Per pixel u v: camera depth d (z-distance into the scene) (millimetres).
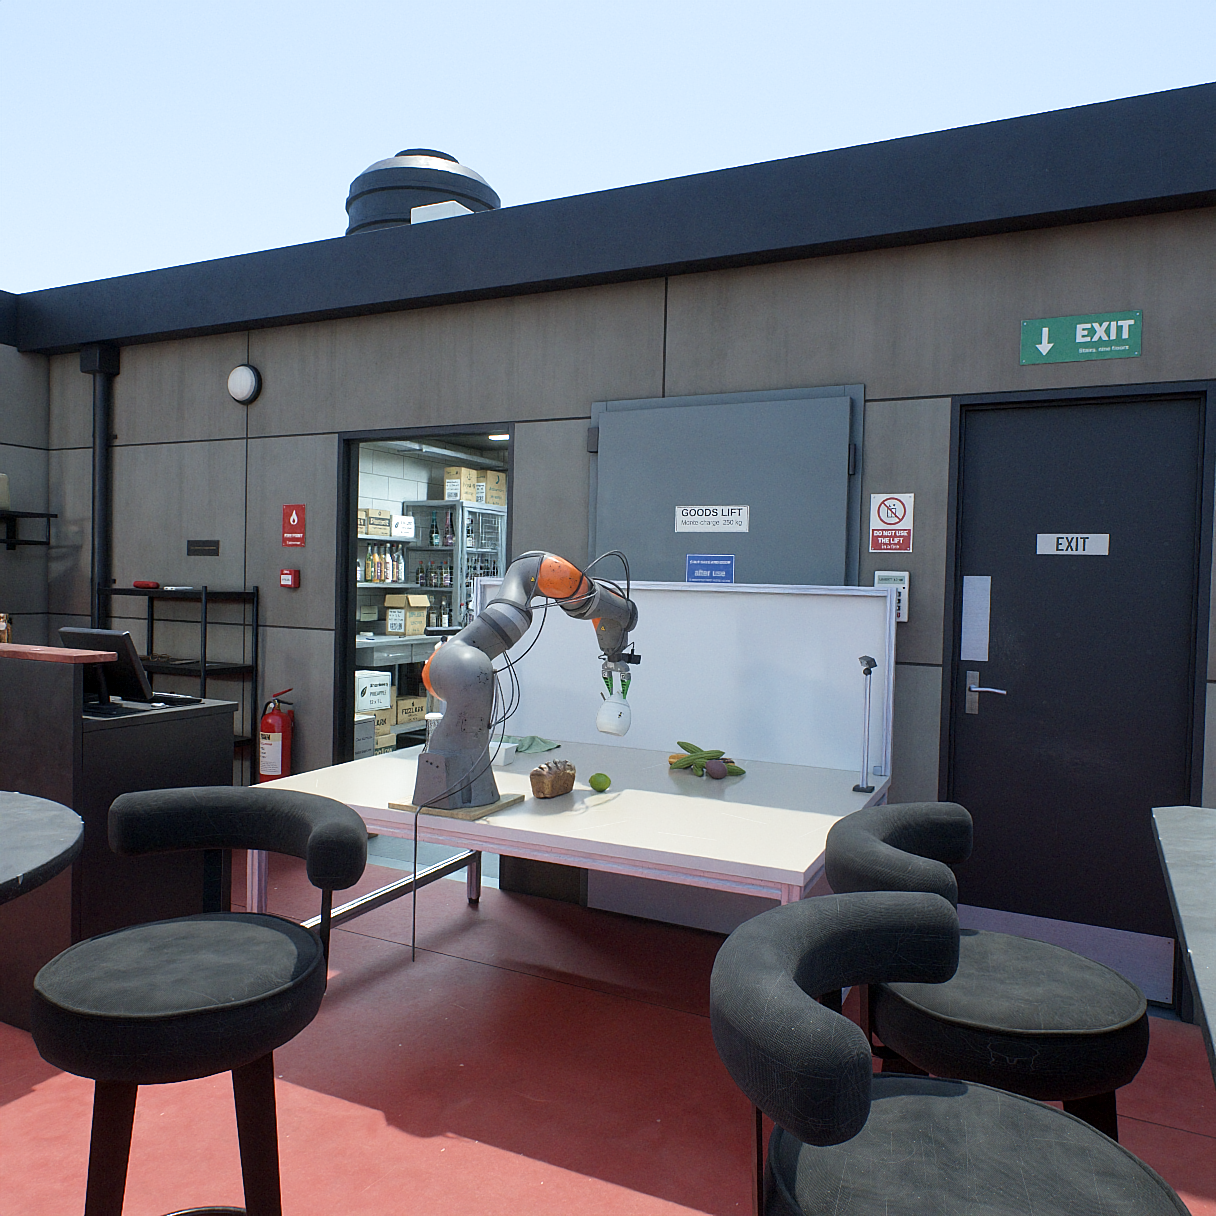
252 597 4896
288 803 1661
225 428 5021
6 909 2915
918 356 3470
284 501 4844
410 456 8477
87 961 1453
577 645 3931
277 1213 1445
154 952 1500
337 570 4694
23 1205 2095
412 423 4482
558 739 3973
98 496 5347
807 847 2447
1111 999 1409
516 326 4223
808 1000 899
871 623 3438
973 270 3384
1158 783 3218
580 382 4085
